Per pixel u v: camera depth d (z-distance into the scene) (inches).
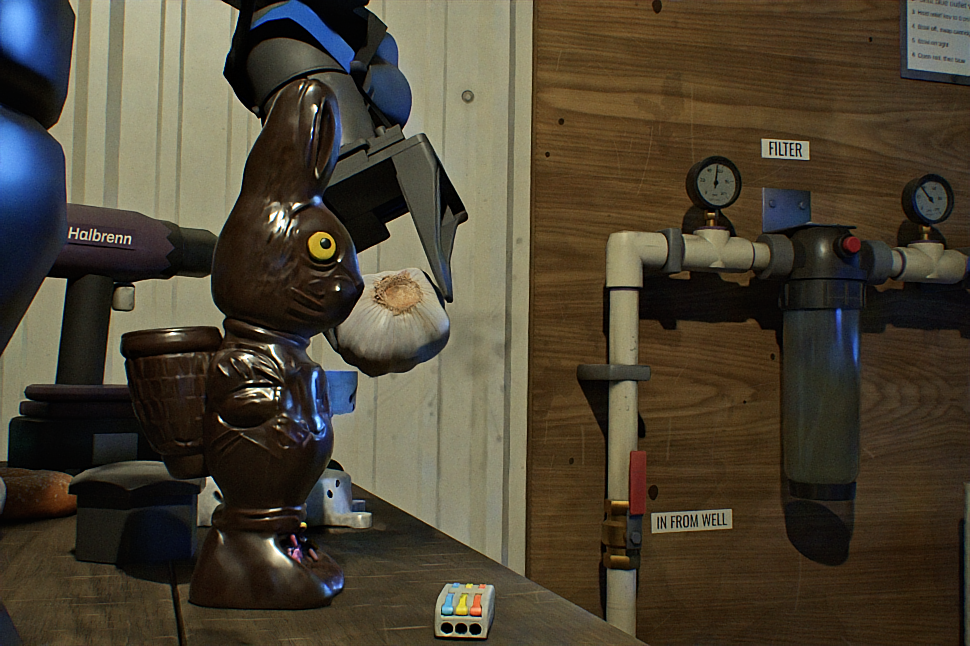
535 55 52.24
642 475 47.40
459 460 51.63
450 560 22.54
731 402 54.25
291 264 18.18
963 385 58.38
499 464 51.42
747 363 54.60
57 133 46.99
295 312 18.18
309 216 18.49
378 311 20.61
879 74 57.63
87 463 34.21
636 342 48.86
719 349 54.18
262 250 18.11
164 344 18.08
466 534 51.58
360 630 16.34
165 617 17.08
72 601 18.12
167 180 48.11
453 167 52.14
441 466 51.36
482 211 52.12
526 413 52.70
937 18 58.70
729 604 53.76
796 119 56.02
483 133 52.31
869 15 57.60
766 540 54.51
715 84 54.72
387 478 50.59
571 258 52.06
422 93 51.84
